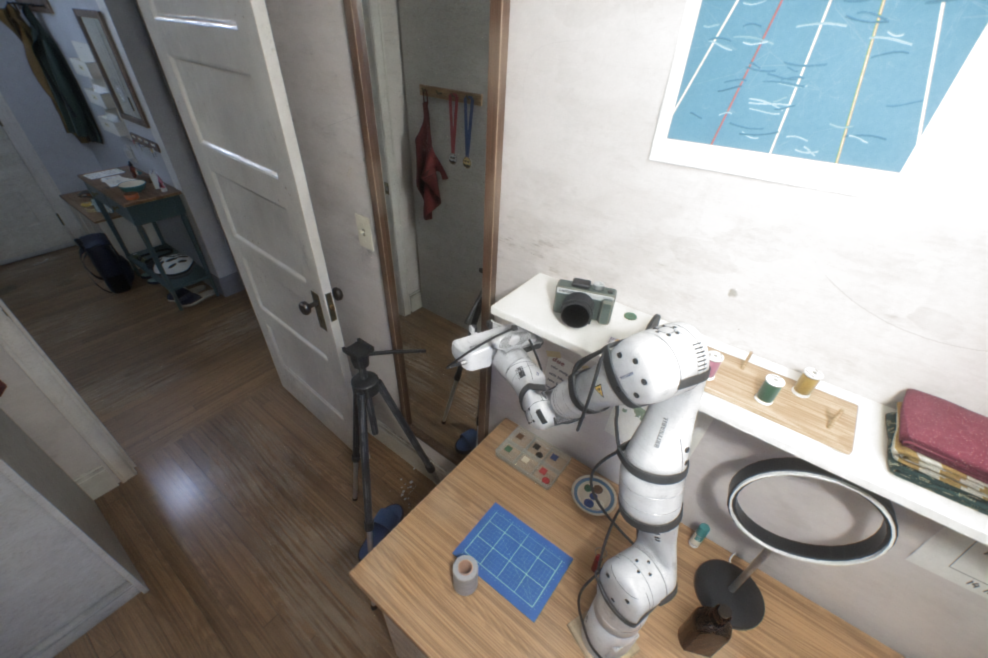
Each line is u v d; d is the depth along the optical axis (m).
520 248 1.043
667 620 0.942
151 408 2.350
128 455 2.107
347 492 1.987
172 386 2.486
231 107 1.322
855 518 0.846
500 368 0.908
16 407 1.581
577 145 0.831
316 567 1.721
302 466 2.089
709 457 0.994
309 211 1.320
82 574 1.444
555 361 1.156
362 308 1.683
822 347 0.735
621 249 0.879
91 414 1.818
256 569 1.707
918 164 0.559
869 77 0.549
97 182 2.828
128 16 2.239
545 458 1.256
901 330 0.656
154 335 2.849
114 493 1.946
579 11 0.718
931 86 0.521
